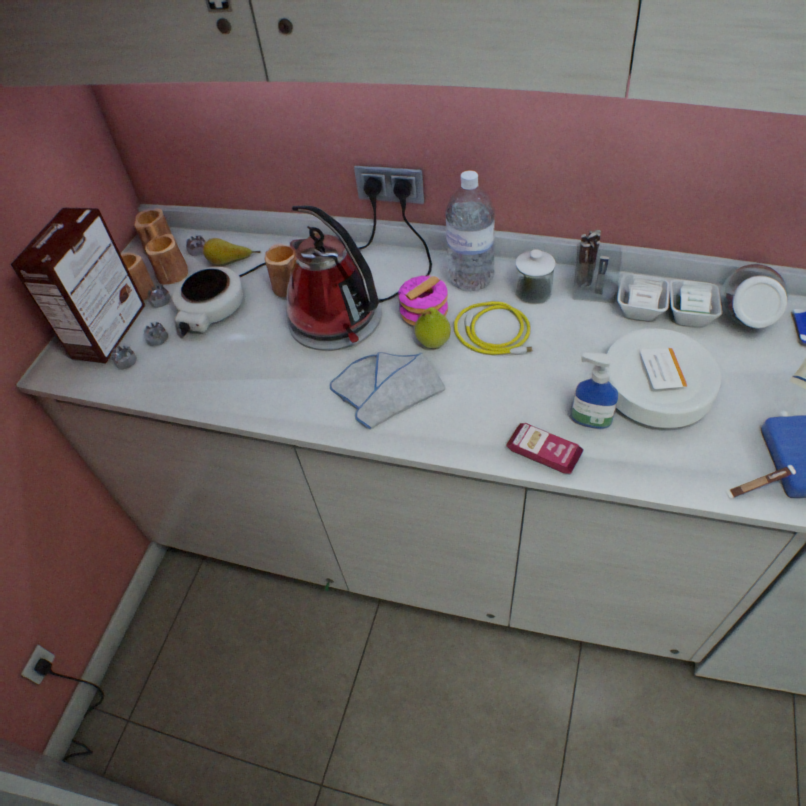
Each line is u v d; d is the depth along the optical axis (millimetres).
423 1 844
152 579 2052
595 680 1745
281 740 1711
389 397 1277
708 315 1293
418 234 1530
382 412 1258
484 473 1169
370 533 1531
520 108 1257
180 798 1628
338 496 1429
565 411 1239
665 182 1292
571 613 1596
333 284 1302
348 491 1398
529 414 1242
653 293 1330
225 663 1861
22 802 371
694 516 1142
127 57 1022
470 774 1620
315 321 1342
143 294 1549
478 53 882
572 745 1642
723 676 1655
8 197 1301
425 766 1643
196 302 1443
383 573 1700
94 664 1803
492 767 1627
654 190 1313
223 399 1332
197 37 966
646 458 1157
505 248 1516
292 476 1414
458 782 1610
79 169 1485
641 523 1199
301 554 1750
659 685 1716
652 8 774
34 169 1353
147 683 1835
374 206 1505
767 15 742
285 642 1891
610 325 1373
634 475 1137
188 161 1574
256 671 1840
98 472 1710
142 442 1491
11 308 1363
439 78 927
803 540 1106
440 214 1512
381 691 1779
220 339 1445
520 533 1352
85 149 1491
